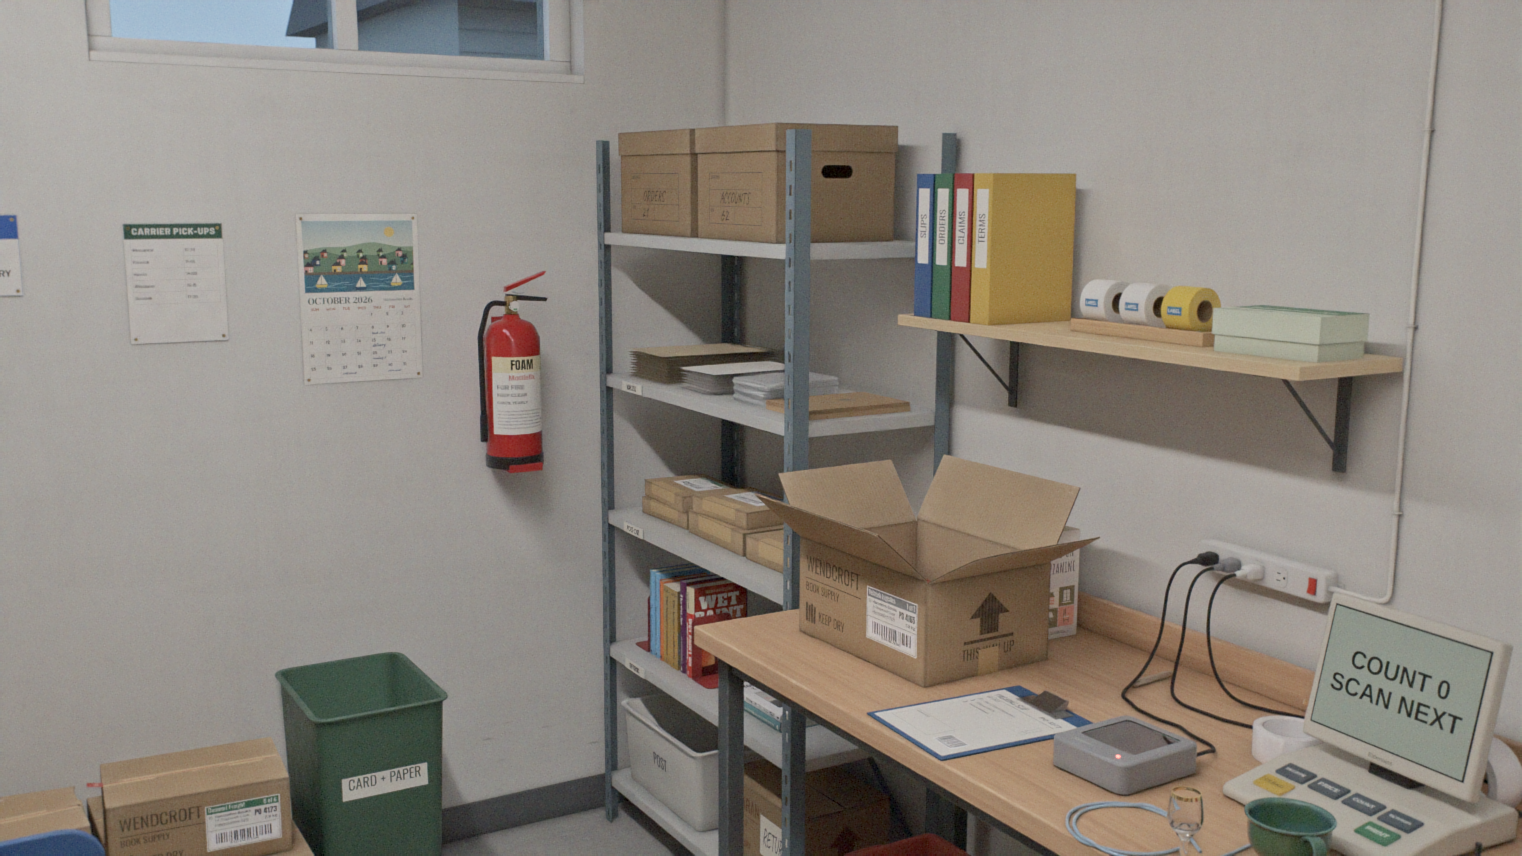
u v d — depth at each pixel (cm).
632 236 371.7
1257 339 232.1
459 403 385.0
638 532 382.2
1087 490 296.9
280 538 366.5
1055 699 249.9
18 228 327.4
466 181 377.2
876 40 346.9
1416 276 228.4
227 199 348.5
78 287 335.2
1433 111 224.7
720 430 426.6
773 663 273.7
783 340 394.8
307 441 366.3
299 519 368.2
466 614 394.7
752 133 322.6
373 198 365.8
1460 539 226.5
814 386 343.3
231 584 362.1
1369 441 239.0
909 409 331.1
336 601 376.1
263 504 363.2
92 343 338.3
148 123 337.5
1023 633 271.8
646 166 370.3
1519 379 216.3
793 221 303.8
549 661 409.4
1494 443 220.5
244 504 360.8
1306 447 249.7
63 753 348.4
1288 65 246.7
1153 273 276.6
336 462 370.8
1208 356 233.5
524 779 410.9
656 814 387.8
